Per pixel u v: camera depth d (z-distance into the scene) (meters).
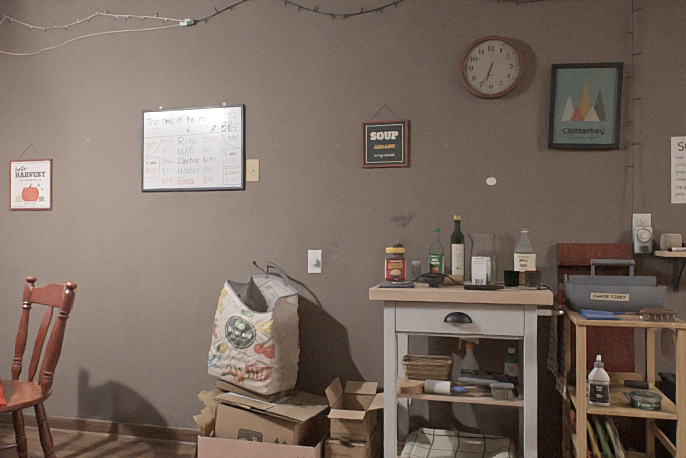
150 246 3.098
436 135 2.724
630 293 2.134
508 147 2.642
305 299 2.880
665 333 2.163
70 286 2.431
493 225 2.657
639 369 2.501
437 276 2.266
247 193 2.961
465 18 2.694
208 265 3.012
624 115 2.522
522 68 2.595
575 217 2.569
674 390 2.260
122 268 3.140
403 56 2.765
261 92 2.945
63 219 3.235
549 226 2.596
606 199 2.538
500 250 2.648
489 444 2.461
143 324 3.105
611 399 2.090
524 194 2.624
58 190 3.245
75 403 3.208
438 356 2.550
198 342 3.024
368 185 2.804
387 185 2.780
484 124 2.670
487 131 2.666
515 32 2.638
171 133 3.061
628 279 2.229
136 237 3.119
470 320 2.188
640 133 2.506
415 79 2.750
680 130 2.467
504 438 2.466
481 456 2.358
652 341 2.284
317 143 2.869
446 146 2.712
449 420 2.700
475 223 2.677
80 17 3.216
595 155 2.550
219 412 2.538
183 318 3.046
